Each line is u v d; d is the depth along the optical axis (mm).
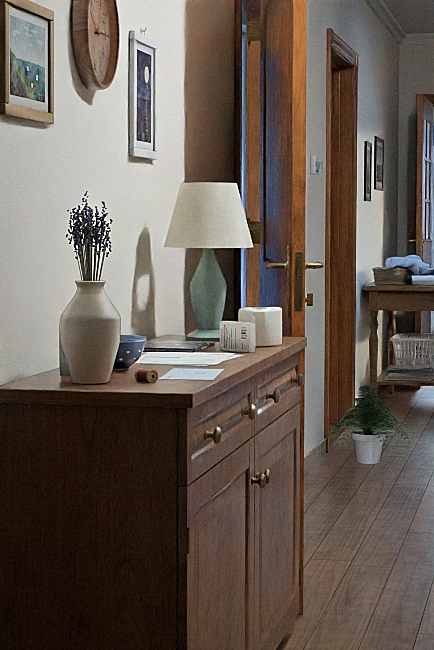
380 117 9906
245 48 6445
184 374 3100
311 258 6985
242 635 3364
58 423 2842
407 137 11163
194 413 2850
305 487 6526
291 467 4005
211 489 3011
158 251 4165
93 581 2848
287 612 3972
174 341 3833
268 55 4971
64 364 3064
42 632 2877
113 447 2822
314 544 5372
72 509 2848
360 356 8997
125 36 3800
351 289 8482
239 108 5161
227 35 5034
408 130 11158
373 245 9610
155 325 4146
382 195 10113
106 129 3646
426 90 11111
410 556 5182
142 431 2808
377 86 9693
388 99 10409
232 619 3249
